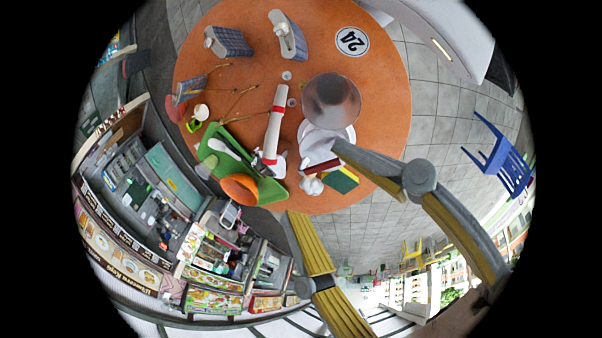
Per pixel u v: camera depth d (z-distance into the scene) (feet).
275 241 13.633
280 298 13.651
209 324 3.553
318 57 0.662
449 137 2.406
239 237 13.636
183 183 7.168
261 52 0.677
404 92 0.654
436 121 2.340
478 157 2.078
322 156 0.952
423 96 2.100
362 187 1.391
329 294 0.179
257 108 1.018
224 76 0.829
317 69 0.725
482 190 2.693
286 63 0.726
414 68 1.742
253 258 12.377
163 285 2.742
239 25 0.502
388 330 6.477
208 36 0.357
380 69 0.610
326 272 0.220
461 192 3.447
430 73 1.609
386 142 0.968
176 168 6.658
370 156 0.215
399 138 0.905
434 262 5.201
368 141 1.011
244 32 0.552
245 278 10.259
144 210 7.635
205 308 4.258
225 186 1.645
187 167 7.216
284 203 1.981
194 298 4.054
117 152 3.110
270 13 0.297
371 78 0.674
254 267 11.482
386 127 0.882
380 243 8.736
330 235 8.802
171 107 0.956
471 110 1.439
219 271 8.531
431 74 1.612
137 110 2.966
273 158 0.937
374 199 5.144
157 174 5.156
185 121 1.254
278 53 0.677
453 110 1.852
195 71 0.778
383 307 17.358
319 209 1.885
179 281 4.009
